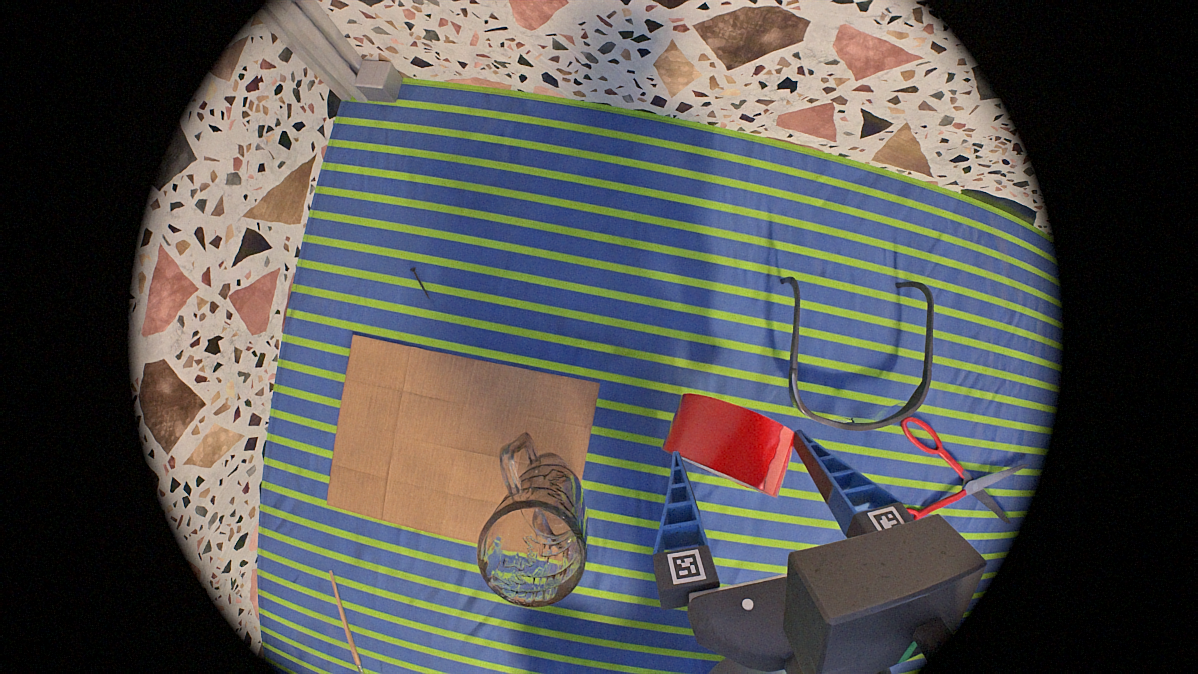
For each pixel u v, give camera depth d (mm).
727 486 458
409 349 460
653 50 366
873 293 465
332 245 469
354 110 475
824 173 470
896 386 461
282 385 463
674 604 221
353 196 471
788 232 468
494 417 457
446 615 453
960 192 467
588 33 359
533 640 451
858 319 464
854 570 127
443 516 453
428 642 451
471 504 454
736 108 429
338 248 468
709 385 462
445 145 472
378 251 468
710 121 465
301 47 368
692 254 467
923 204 469
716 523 456
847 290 465
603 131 473
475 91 475
